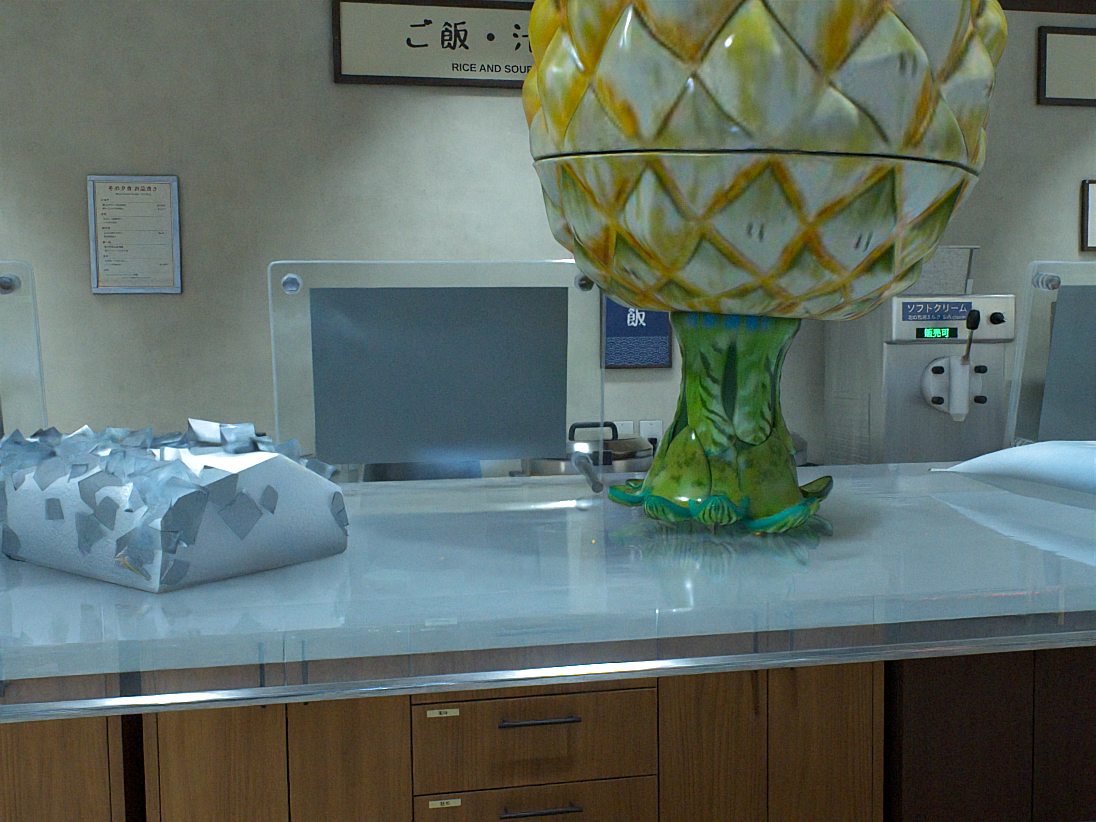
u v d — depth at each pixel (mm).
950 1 328
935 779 2663
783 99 321
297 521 334
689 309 377
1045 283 554
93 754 2335
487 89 2974
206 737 2328
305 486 338
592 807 2499
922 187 344
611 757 2500
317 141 2900
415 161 2951
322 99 2895
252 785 2352
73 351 2820
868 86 324
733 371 397
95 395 2837
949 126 339
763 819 2580
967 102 347
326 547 344
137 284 2832
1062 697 2715
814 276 350
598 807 2502
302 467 336
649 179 344
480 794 2448
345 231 2928
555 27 377
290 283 488
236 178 2868
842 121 322
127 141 2812
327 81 2895
